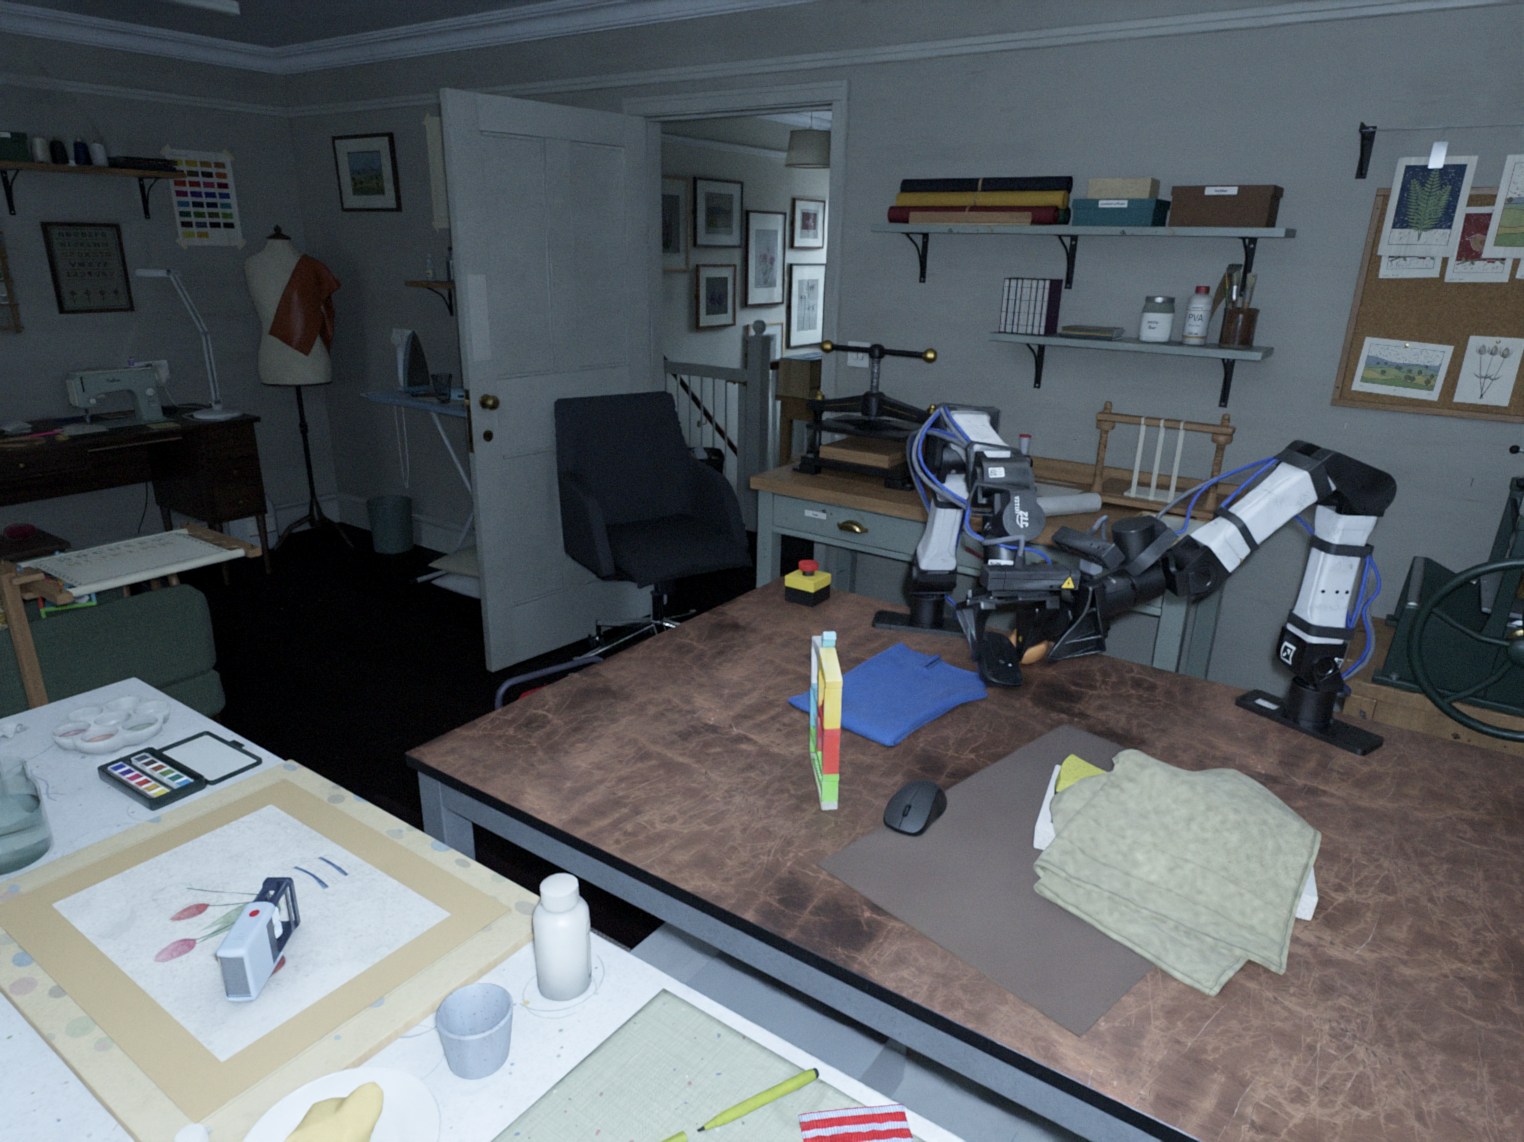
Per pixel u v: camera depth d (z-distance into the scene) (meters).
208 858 1.003
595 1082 0.761
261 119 4.718
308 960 0.866
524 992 0.851
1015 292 2.803
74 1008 0.807
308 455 4.908
